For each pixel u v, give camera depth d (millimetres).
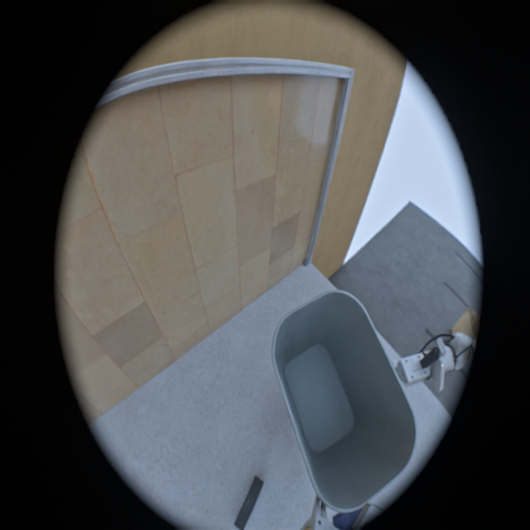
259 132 619
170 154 475
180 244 629
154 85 354
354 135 1253
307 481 684
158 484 627
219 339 994
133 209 476
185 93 425
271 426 791
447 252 2955
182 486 639
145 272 587
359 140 1327
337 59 834
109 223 448
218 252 762
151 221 526
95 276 479
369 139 1415
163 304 699
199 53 503
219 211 670
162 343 793
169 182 509
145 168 449
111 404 743
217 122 514
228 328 1032
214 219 673
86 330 524
